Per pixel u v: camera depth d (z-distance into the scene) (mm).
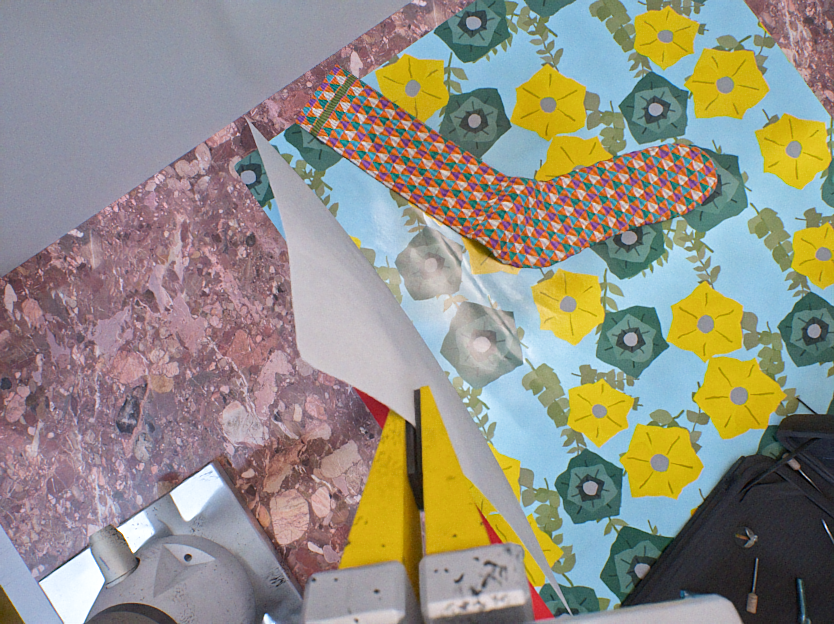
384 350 159
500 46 501
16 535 483
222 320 491
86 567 467
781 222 491
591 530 478
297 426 486
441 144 493
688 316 487
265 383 488
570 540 478
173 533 468
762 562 464
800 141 494
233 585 440
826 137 494
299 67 489
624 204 488
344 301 166
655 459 481
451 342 488
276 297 492
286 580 465
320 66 503
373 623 96
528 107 498
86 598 466
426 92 500
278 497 483
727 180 491
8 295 494
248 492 483
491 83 499
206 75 422
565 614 475
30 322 493
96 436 487
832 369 483
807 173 493
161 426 487
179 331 491
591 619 85
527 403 484
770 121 496
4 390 490
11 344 492
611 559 477
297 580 479
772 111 496
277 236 495
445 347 488
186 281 494
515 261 486
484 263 491
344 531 481
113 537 421
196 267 494
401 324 223
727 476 464
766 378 484
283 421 486
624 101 498
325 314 151
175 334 491
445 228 492
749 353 485
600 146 496
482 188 490
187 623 391
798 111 496
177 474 485
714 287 488
